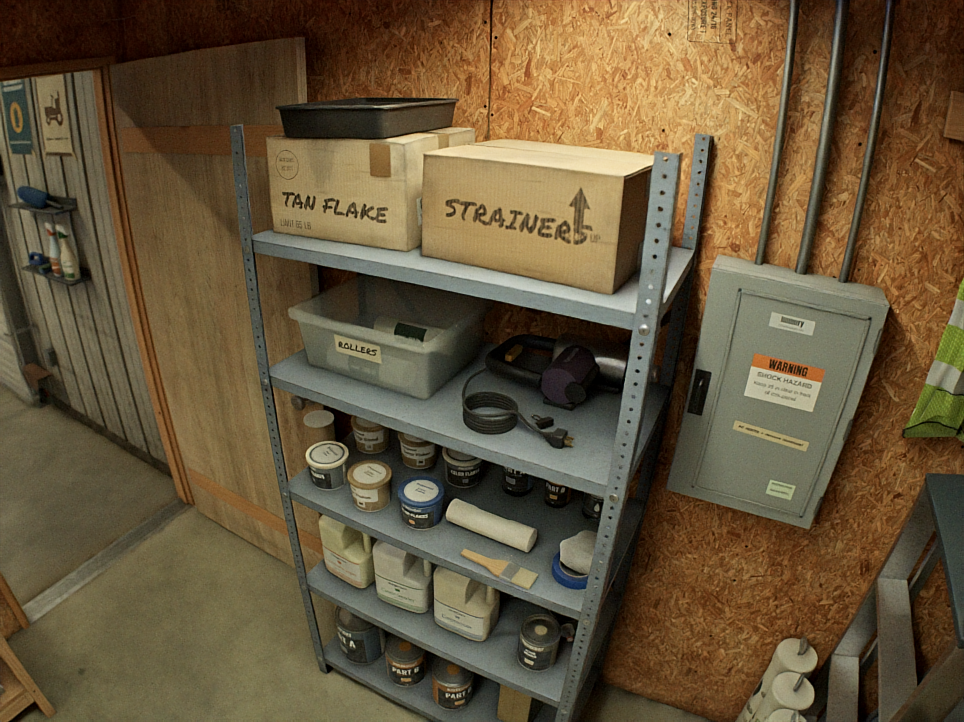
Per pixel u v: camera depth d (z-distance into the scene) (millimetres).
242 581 2337
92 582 2243
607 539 1095
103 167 2212
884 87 901
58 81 2174
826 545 1327
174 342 2209
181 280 2026
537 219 985
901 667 959
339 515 1497
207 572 2367
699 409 1250
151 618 2112
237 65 1516
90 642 1965
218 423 2259
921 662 1287
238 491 2393
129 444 3067
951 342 967
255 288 1310
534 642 1427
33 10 1543
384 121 1074
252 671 1943
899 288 1043
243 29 1593
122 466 2994
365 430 1687
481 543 1409
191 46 1719
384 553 1592
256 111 1544
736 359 1168
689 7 1043
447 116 1292
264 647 2044
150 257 2084
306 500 1547
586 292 979
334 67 1499
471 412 1196
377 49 1417
